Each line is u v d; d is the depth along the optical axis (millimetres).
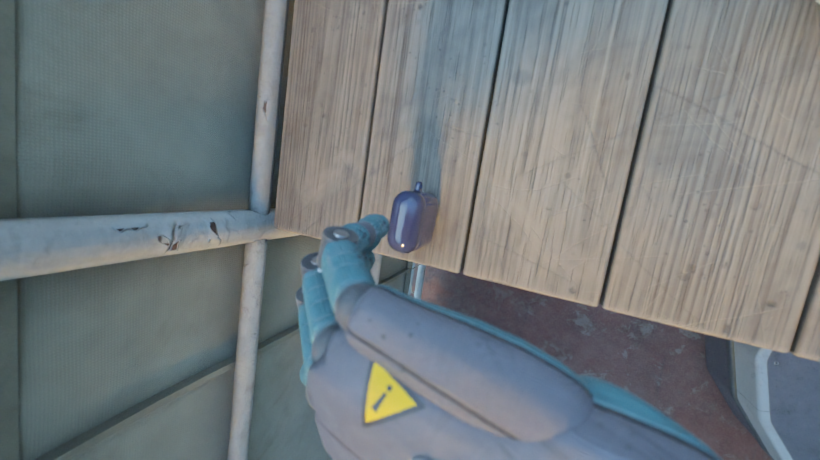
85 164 250
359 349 90
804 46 191
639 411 72
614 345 922
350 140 310
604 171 233
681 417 873
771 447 633
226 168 369
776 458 641
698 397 856
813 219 194
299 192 337
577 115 237
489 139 262
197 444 398
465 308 1078
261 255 387
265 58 354
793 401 598
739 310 210
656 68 221
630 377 912
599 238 237
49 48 222
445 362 79
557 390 73
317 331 108
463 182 272
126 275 294
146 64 279
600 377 940
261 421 493
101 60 250
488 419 74
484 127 264
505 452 72
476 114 264
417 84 282
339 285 100
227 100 357
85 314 270
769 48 197
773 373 606
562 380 75
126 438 321
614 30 225
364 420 88
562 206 245
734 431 832
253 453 492
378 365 89
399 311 88
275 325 483
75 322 264
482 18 258
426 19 275
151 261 312
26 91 215
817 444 589
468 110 267
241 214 353
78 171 247
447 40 269
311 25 318
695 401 859
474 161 267
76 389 271
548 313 982
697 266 217
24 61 212
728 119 206
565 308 963
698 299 217
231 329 412
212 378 386
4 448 234
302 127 330
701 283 216
